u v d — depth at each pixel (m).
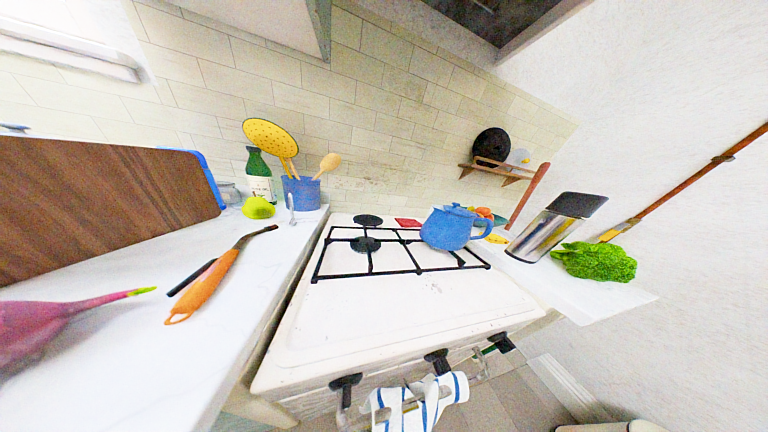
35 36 0.264
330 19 0.334
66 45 0.276
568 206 0.307
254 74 0.364
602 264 0.319
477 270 0.372
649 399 0.461
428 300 0.257
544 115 0.605
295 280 0.265
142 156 0.218
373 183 0.605
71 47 0.278
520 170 0.695
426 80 0.449
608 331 0.543
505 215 0.943
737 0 0.409
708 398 0.390
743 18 0.400
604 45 0.510
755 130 0.363
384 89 0.438
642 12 0.479
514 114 0.574
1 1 0.278
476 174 0.700
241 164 0.464
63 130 0.346
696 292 0.416
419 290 0.276
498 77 0.488
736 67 0.401
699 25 0.452
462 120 0.542
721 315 0.386
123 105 0.345
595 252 0.337
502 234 0.593
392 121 0.491
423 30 0.389
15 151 0.140
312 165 0.513
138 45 0.307
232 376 0.123
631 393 0.489
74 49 0.281
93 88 0.322
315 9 0.246
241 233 0.300
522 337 0.537
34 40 0.269
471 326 0.230
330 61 0.380
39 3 0.286
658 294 0.466
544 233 0.339
